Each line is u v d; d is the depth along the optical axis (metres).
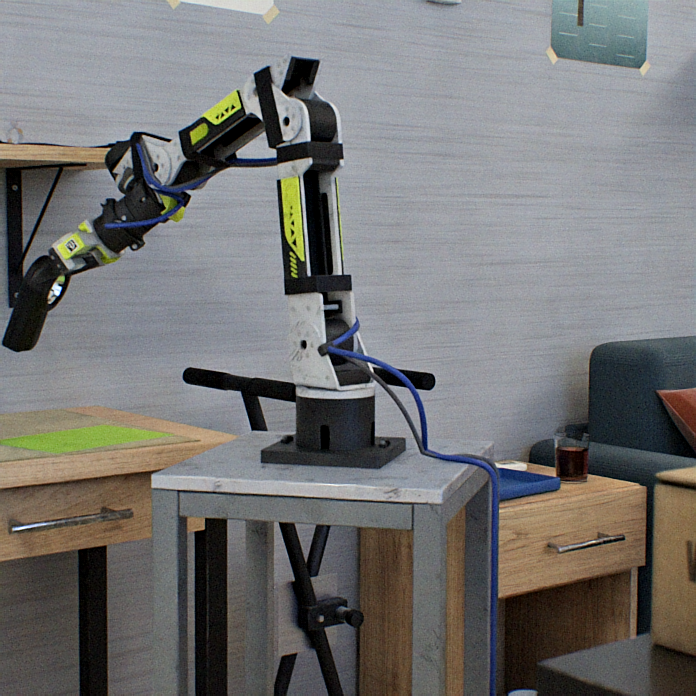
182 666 1.552
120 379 2.297
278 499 1.495
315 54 2.498
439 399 2.741
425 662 1.466
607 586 2.635
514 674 2.844
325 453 1.583
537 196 2.872
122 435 1.927
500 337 2.834
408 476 1.523
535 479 2.562
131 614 2.341
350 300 1.654
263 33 2.426
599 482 2.594
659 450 2.775
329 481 1.491
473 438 2.806
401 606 2.534
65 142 2.207
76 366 2.246
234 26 2.388
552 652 2.756
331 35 2.517
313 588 2.287
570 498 2.450
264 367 2.475
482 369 2.809
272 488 1.494
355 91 2.560
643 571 2.626
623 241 3.047
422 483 1.482
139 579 2.346
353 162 2.568
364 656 2.627
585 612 2.682
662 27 3.077
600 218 2.995
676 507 0.858
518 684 2.836
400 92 2.626
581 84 2.930
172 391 2.361
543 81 2.860
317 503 1.484
